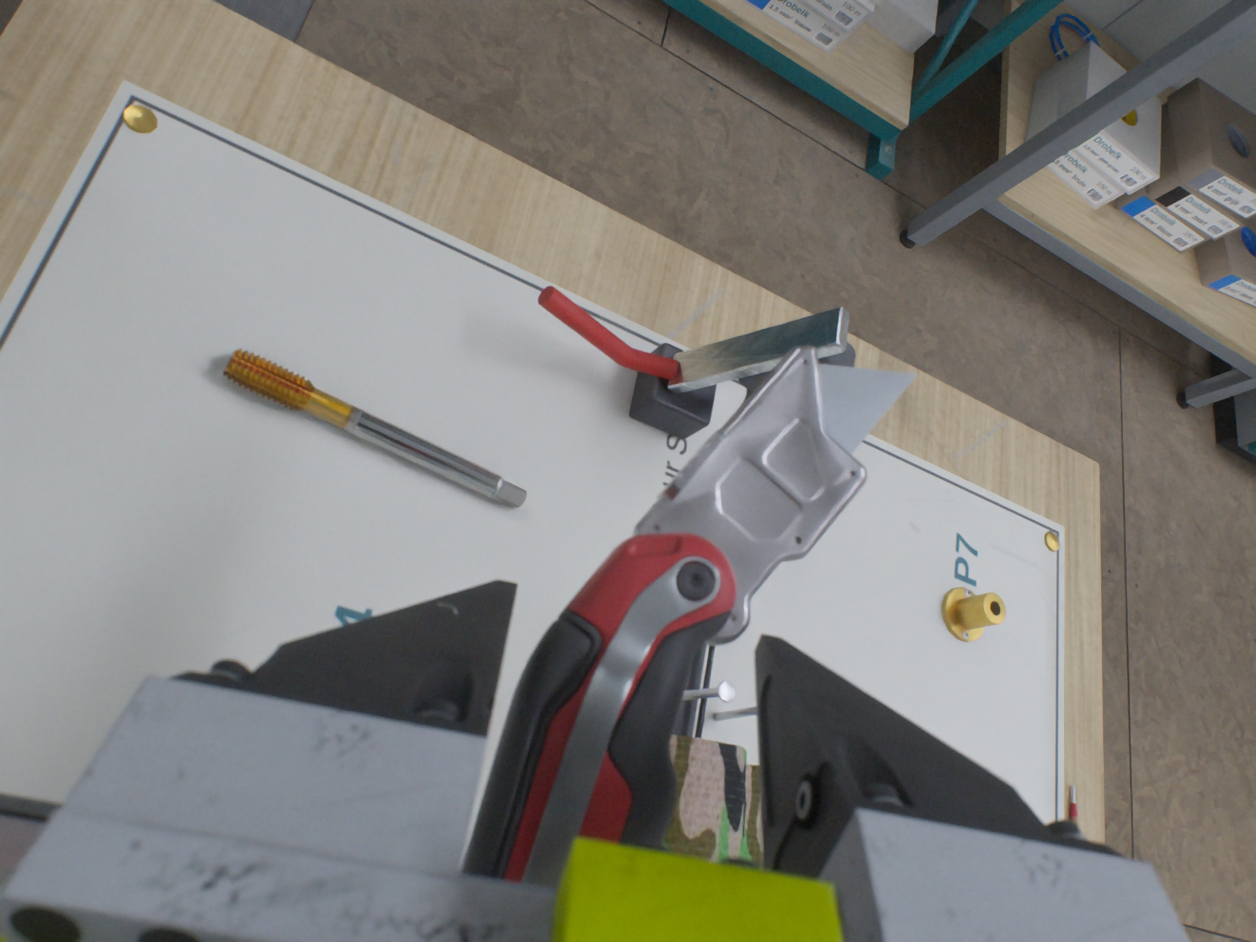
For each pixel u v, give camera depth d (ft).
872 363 1.548
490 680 0.462
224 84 1.140
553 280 1.291
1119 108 4.893
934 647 1.438
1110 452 6.601
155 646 0.938
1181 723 6.149
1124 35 6.782
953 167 6.648
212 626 0.967
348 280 1.145
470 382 1.186
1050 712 1.519
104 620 0.923
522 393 1.217
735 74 5.825
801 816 0.473
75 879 0.306
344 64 4.514
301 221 1.137
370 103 1.230
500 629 0.527
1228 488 7.199
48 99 1.036
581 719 0.544
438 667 0.466
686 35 5.711
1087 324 6.903
